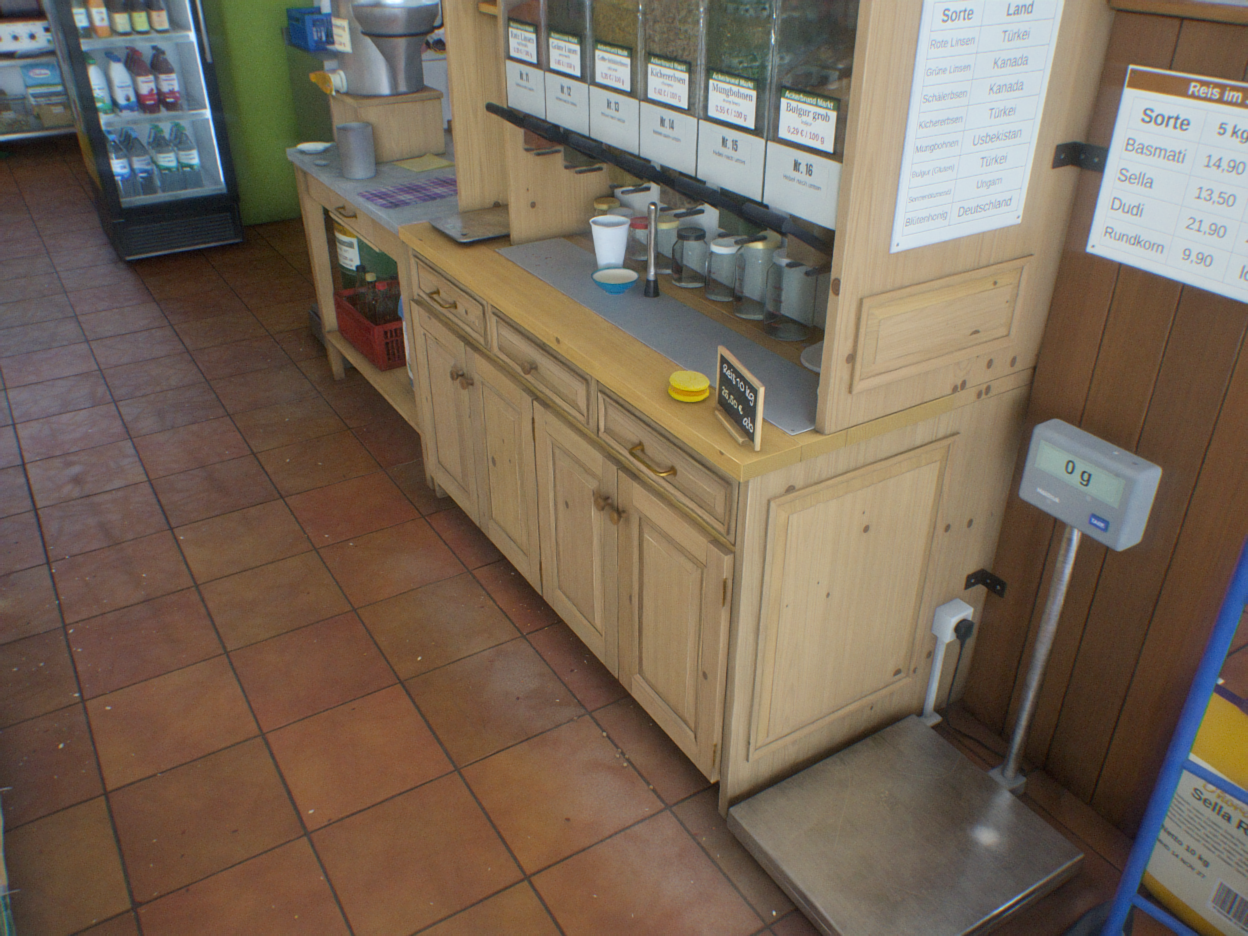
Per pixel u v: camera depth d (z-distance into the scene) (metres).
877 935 1.831
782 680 2.023
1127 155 1.710
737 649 1.917
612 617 2.307
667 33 1.884
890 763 2.179
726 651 1.944
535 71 2.322
